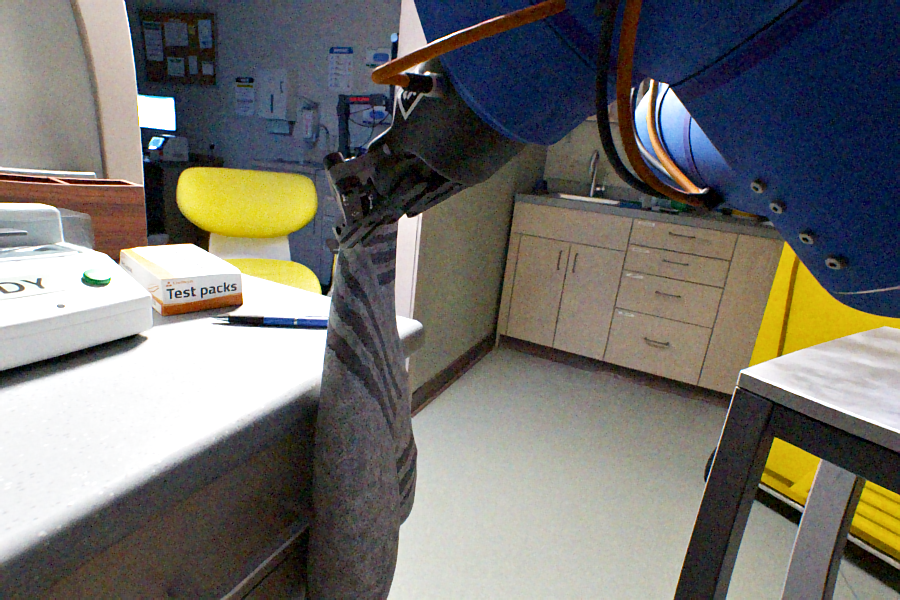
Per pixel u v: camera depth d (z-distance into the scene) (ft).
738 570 4.738
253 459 1.266
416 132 0.885
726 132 0.681
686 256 7.608
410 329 1.775
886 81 0.555
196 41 13.554
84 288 1.354
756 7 0.561
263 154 13.392
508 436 6.554
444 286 6.933
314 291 5.996
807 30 0.554
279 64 12.533
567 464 6.090
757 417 1.413
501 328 9.256
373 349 1.328
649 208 7.885
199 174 6.155
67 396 1.131
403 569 4.334
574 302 8.535
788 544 5.178
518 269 8.858
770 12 0.559
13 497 0.851
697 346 7.809
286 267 6.637
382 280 1.470
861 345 1.793
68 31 2.412
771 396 1.379
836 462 1.284
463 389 7.695
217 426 1.078
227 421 1.101
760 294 7.268
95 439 0.992
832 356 1.642
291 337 1.584
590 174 8.853
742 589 4.545
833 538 2.220
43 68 2.357
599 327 8.436
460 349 8.056
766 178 0.683
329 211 10.605
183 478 0.978
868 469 1.244
